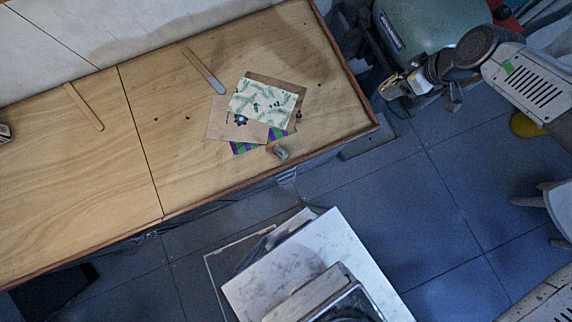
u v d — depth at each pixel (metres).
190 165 0.742
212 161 0.744
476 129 1.721
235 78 0.800
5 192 0.730
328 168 1.674
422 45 0.700
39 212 0.717
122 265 1.559
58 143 0.760
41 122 0.775
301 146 0.751
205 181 0.732
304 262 0.656
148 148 0.754
